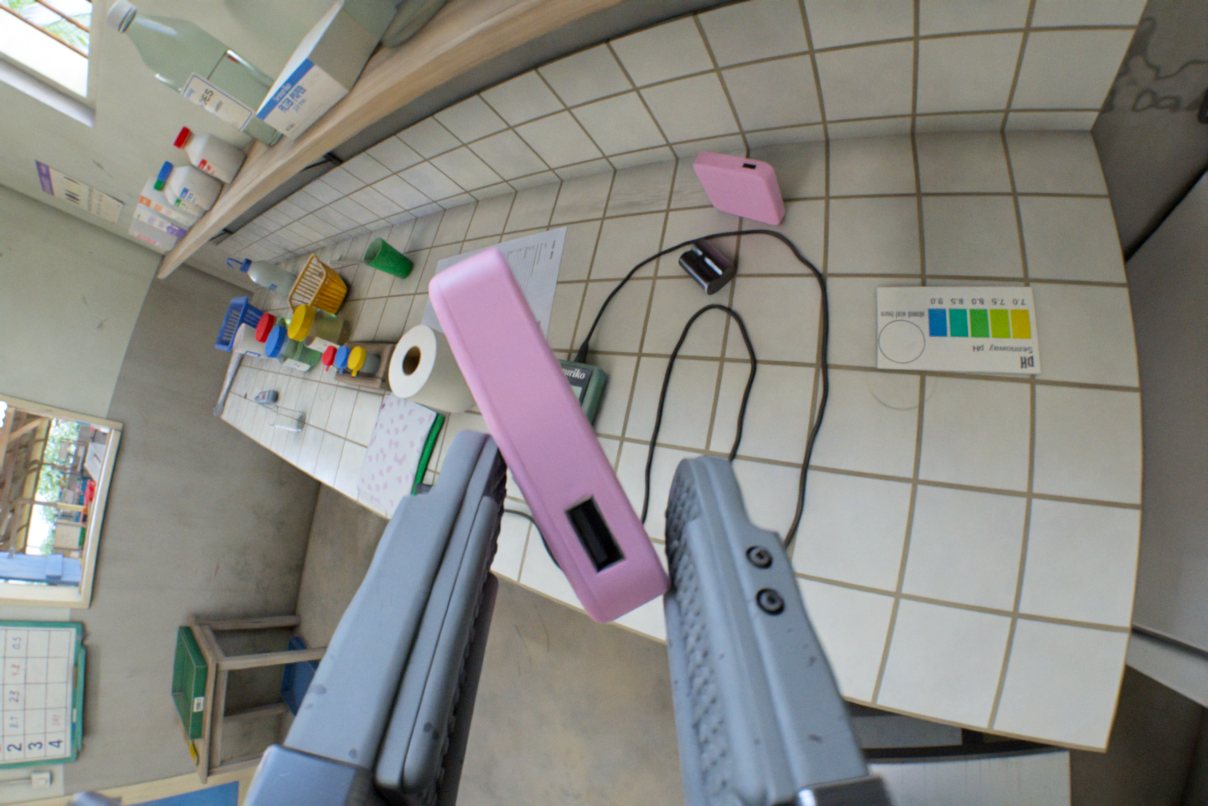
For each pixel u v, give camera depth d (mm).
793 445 406
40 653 1104
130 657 1437
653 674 1183
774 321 449
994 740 714
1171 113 253
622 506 88
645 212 577
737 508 83
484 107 542
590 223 622
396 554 62
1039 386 303
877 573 336
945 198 384
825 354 409
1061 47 255
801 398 414
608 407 521
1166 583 280
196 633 1595
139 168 819
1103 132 312
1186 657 228
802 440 403
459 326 92
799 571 370
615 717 1192
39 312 1171
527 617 1447
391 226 951
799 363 424
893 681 301
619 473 490
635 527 88
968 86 333
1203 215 258
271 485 2115
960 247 366
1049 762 310
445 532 68
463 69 262
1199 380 273
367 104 306
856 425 381
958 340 347
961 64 315
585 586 86
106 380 1421
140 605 1510
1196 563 245
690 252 499
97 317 1371
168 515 1656
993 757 346
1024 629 261
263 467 2076
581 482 89
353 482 749
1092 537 252
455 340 92
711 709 61
